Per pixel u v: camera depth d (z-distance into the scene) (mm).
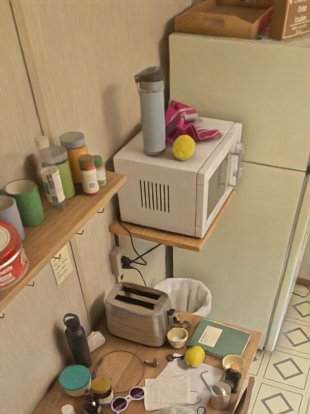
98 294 1757
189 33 1560
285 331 2796
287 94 1546
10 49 973
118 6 1310
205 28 1531
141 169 1459
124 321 1644
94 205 1159
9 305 1238
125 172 1493
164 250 2361
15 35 975
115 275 1855
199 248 1573
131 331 1675
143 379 1611
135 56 1487
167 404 1529
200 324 1771
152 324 1601
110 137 1488
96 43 1262
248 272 2228
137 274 2092
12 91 1015
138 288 1663
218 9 1767
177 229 1593
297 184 1780
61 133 1231
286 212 1893
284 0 1402
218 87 1616
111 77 1386
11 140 1058
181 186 1449
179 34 1552
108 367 1651
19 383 1404
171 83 1670
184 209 1515
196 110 1711
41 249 1030
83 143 1158
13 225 1004
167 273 2530
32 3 994
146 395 1545
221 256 2217
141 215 1608
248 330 1772
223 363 1582
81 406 1535
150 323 1599
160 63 1676
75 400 1552
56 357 1583
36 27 1027
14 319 1280
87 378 1538
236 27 1492
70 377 1542
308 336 2765
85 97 1288
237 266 2226
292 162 1720
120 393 1570
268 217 1946
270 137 1680
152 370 1639
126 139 1598
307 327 2818
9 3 934
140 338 1686
